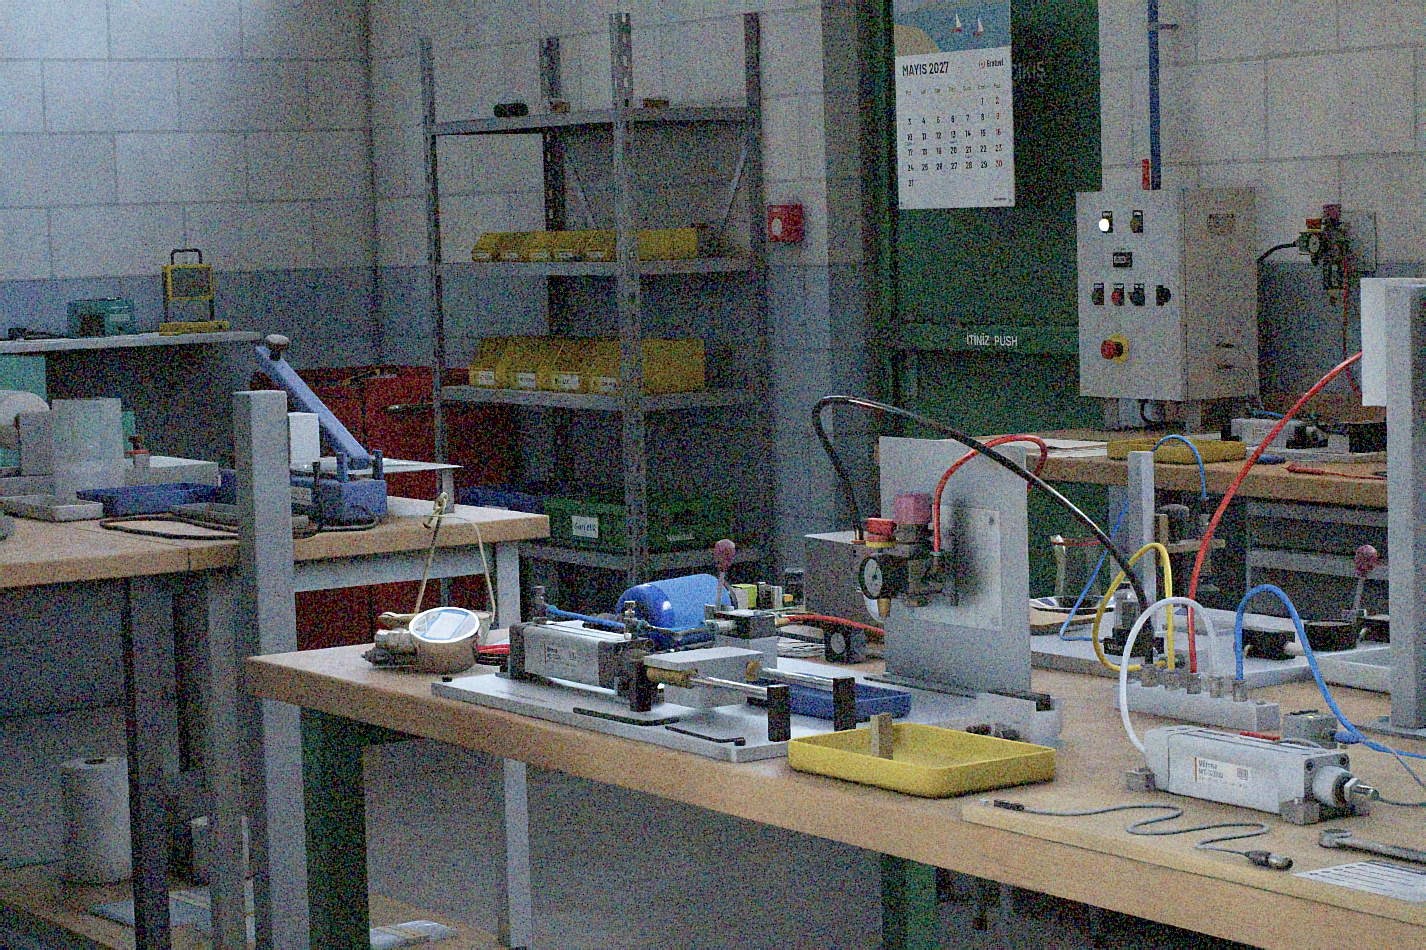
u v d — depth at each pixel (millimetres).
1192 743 2454
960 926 6093
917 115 7340
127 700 4742
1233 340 6292
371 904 5431
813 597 3558
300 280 9473
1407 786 2481
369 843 7079
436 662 3325
